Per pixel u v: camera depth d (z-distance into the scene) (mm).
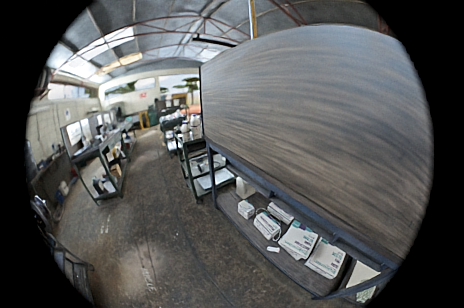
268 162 469
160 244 840
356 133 175
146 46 2647
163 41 2860
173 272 604
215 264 735
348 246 237
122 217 1001
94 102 2811
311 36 161
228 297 445
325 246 561
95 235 577
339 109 199
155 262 647
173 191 1571
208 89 703
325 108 231
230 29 2701
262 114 425
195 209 1313
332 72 174
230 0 1188
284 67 282
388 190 94
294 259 601
